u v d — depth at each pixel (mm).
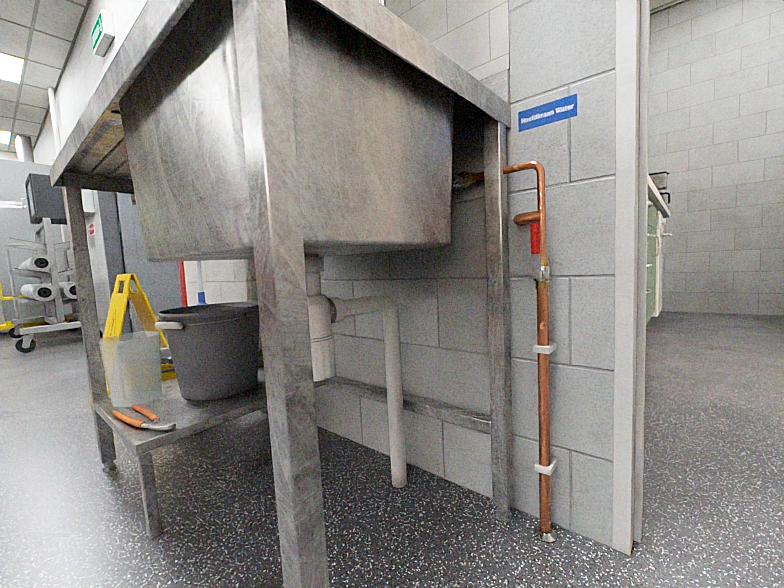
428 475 963
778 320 2641
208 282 1787
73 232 991
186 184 486
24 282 4303
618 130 615
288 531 359
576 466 720
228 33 368
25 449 1233
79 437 1307
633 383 647
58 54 3242
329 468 1022
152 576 684
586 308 677
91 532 812
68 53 3229
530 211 726
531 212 681
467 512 814
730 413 1221
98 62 2669
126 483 999
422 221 577
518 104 719
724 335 2287
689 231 3121
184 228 513
